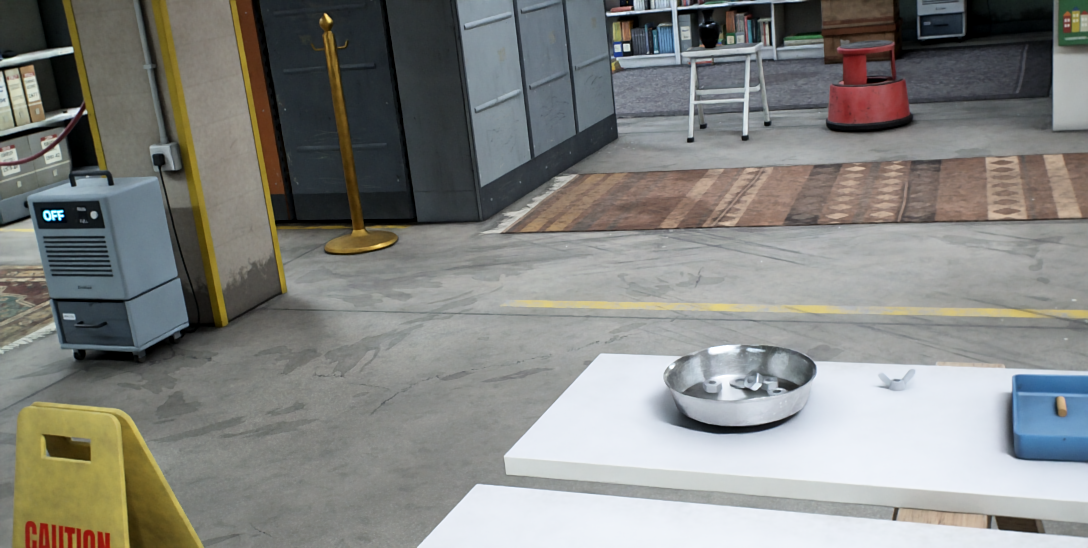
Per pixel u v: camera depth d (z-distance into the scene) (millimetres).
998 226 4316
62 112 7057
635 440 1161
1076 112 5655
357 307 4281
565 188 5768
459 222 5360
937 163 5359
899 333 3410
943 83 7403
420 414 3248
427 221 5438
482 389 3372
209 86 4167
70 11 4085
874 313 3591
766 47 9459
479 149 5287
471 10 5204
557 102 6100
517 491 1086
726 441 1135
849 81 6280
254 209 4406
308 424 3273
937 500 1001
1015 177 4953
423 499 2753
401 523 2653
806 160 5754
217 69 4206
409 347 3794
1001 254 3999
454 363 3603
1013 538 912
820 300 3765
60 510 1818
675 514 1010
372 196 5495
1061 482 986
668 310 3845
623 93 8601
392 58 5287
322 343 3935
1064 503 960
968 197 4735
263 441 3195
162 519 1894
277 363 3794
